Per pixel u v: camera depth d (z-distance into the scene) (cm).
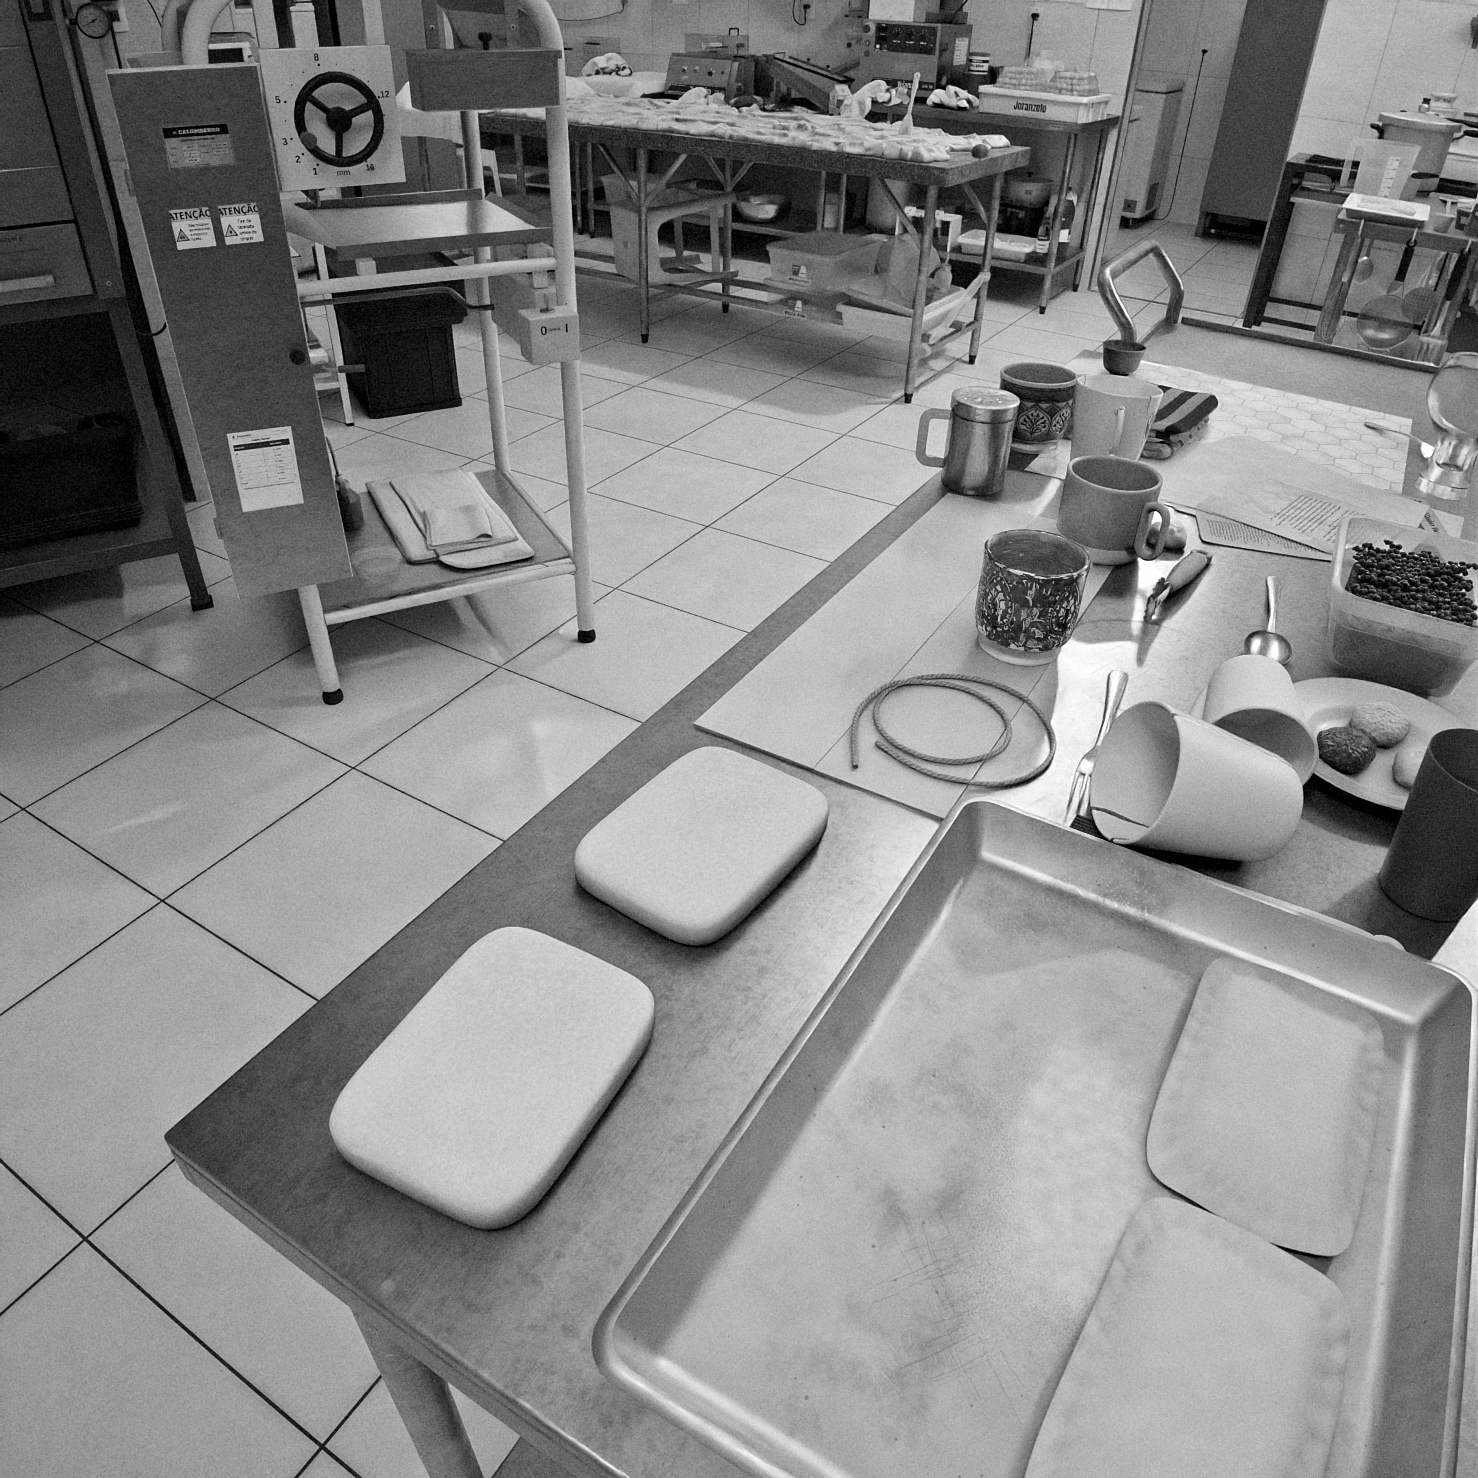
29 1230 132.7
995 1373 42.3
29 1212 134.7
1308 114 466.4
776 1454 38.7
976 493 114.2
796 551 296.0
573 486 229.9
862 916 63.6
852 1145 50.8
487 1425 117.2
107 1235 132.9
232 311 173.1
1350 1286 45.3
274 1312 126.4
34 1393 116.7
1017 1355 42.9
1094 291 555.6
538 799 207.0
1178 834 63.2
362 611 222.7
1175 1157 49.2
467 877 65.3
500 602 268.5
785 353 445.4
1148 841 63.9
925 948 61.3
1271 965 60.5
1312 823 71.7
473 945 58.0
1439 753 63.8
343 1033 55.5
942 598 95.0
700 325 476.3
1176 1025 57.1
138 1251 131.5
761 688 82.6
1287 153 478.6
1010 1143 51.1
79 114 192.9
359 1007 56.9
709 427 371.9
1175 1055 54.4
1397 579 88.5
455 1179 46.7
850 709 80.6
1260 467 123.7
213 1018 162.0
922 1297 44.9
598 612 265.7
